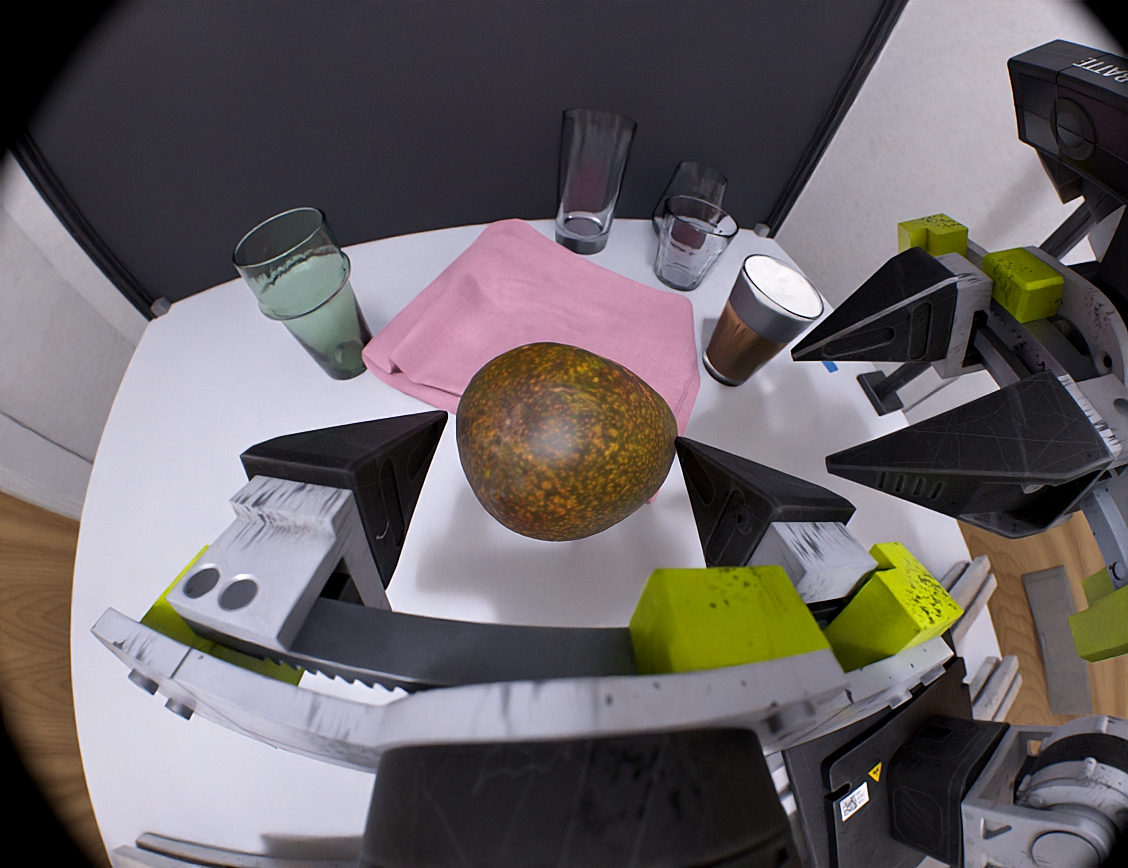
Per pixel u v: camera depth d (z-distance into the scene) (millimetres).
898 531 273
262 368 235
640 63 234
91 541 122
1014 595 329
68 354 185
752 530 70
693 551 233
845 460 72
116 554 130
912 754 120
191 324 238
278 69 131
